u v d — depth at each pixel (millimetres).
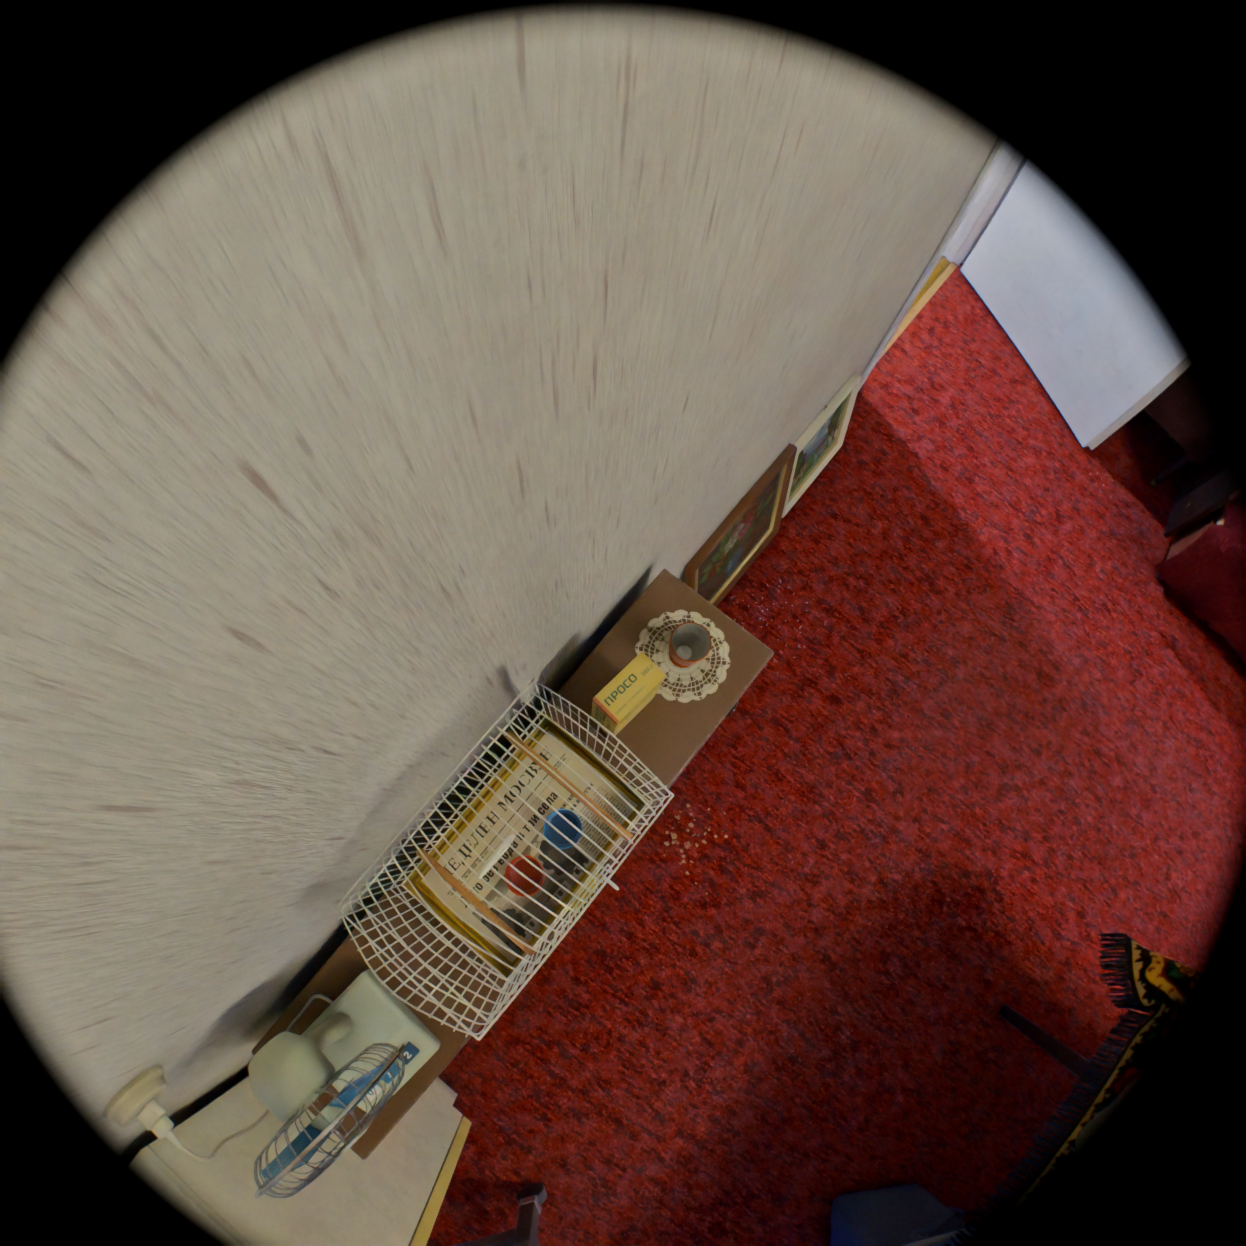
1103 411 1653
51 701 186
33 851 218
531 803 833
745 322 535
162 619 211
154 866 312
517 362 293
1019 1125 1304
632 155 246
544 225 237
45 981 274
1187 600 1673
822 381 1157
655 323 388
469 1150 1283
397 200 174
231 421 182
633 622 909
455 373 260
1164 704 1586
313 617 295
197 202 124
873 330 1276
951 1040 1361
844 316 897
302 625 292
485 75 160
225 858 383
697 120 261
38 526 146
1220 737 1566
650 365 429
